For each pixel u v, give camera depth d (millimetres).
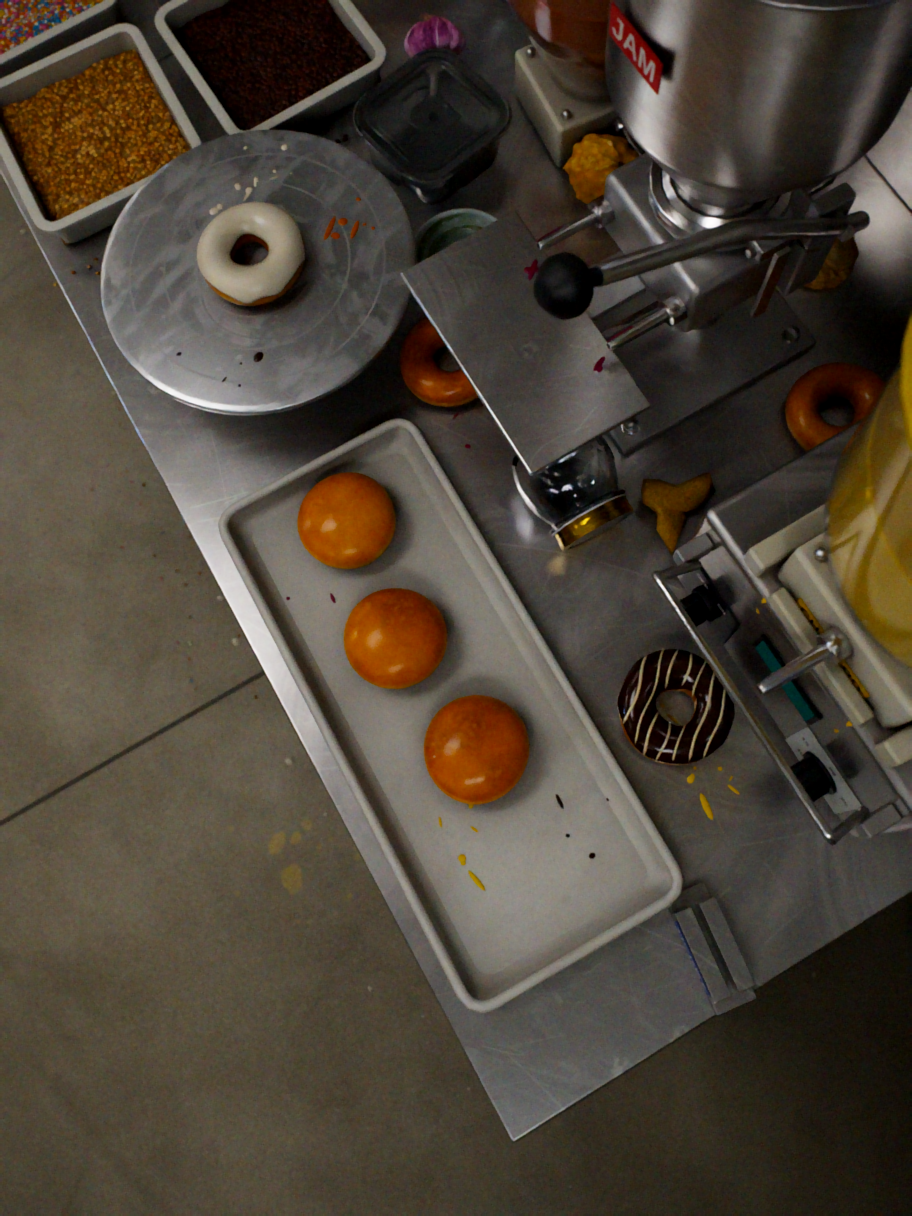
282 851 1728
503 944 813
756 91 552
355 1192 1584
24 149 1021
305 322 882
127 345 887
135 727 1801
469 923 819
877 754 679
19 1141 1633
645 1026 794
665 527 884
